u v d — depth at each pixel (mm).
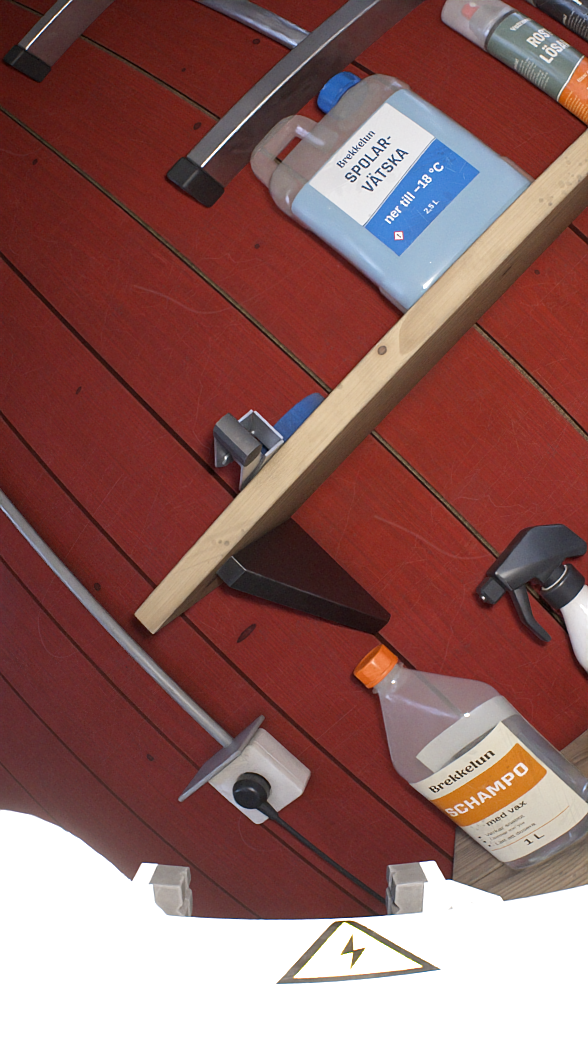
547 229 403
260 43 555
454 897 140
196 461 647
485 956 97
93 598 693
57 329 662
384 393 421
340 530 624
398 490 605
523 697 609
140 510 671
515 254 375
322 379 604
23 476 702
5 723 779
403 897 150
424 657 626
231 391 627
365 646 638
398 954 101
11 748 786
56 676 739
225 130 482
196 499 654
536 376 558
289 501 487
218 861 734
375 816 669
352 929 113
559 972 87
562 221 440
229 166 522
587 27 385
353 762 663
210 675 685
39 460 698
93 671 723
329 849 691
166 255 619
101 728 736
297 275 593
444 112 530
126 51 588
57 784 776
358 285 581
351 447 551
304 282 592
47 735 762
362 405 389
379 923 115
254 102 472
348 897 699
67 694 740
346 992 89
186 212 607
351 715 654
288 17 542
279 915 730
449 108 528
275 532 558
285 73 461
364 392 388
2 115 637
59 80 612
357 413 392
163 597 442
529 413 565
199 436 642
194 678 690
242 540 437
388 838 671
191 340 628
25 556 720
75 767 760
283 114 507
